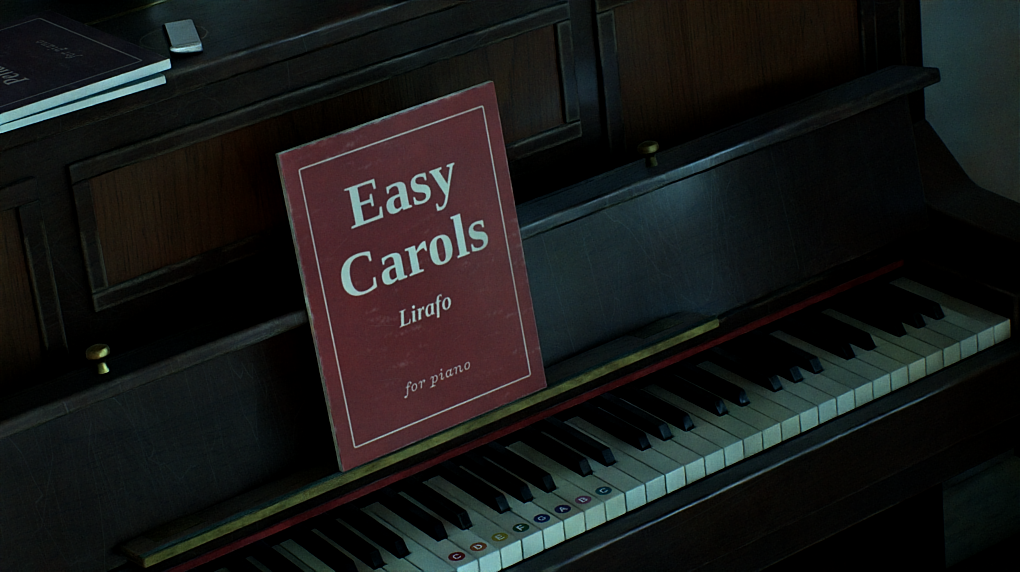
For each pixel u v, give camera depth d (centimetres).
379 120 215.8
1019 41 325.1
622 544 221.5
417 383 222.1
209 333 214.1
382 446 221.1
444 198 220.6
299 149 212.0
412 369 221.6
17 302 211.9
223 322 216.6
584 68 239.4
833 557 280.3
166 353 210.9
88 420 212.1
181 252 219.6
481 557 217.0
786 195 249.4
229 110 218.7
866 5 257.1
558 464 230.9
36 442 209.8
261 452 221.0
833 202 252.6
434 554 218.7
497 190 223.5
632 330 240.9
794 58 254.0
